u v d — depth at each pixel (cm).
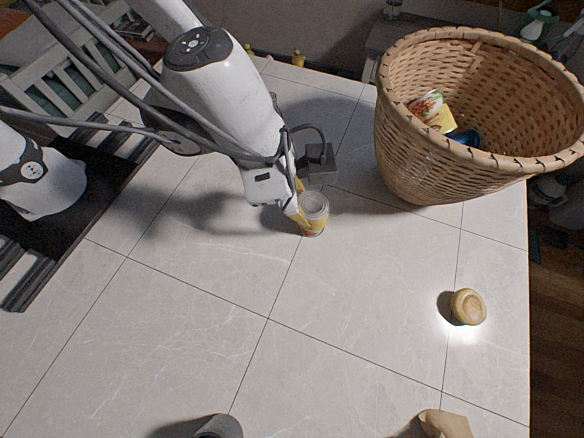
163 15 28.2
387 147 46.9
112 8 127.8
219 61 21.9
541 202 145.4
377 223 60.6
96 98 135.8
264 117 27.7
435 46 51.1
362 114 77.2
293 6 119.8
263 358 47.6
